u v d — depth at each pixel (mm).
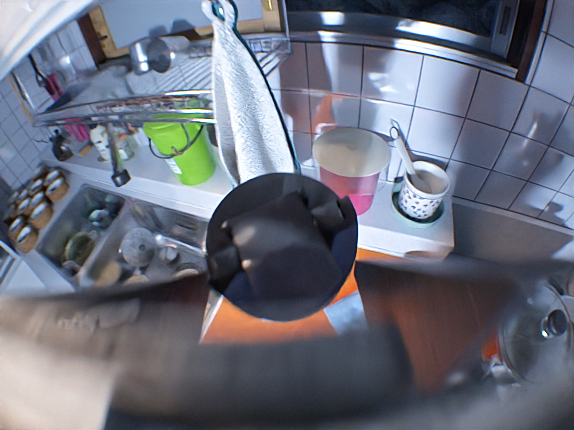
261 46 408
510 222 505
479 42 332
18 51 193
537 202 445
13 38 165
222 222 127
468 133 421
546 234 470
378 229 526
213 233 126
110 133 520
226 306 528
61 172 928
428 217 494
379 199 574
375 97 450
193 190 663
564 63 216
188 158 587
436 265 53
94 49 549
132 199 808
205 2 158
